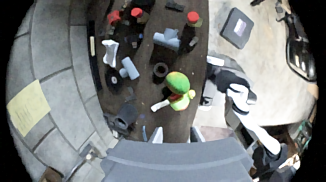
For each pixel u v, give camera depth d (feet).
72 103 1.095
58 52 0.718
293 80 1.677
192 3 0.674
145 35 0.957
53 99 0.746
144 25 0.904
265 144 0.687
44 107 0.585
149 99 1.328
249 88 2.559
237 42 2.264
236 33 2.142
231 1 1.806
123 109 1.334
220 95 3.081
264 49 2.137
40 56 0.444
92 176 1.247
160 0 0.727
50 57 0.609
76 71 1.116
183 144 0.202
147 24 0.892
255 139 0.901
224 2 1.943
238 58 2.773
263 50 2.179
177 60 1.004
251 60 2.593
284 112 2.571
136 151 0.182
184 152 0.173
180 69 1.040
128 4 0.801
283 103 2.470
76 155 1.029
